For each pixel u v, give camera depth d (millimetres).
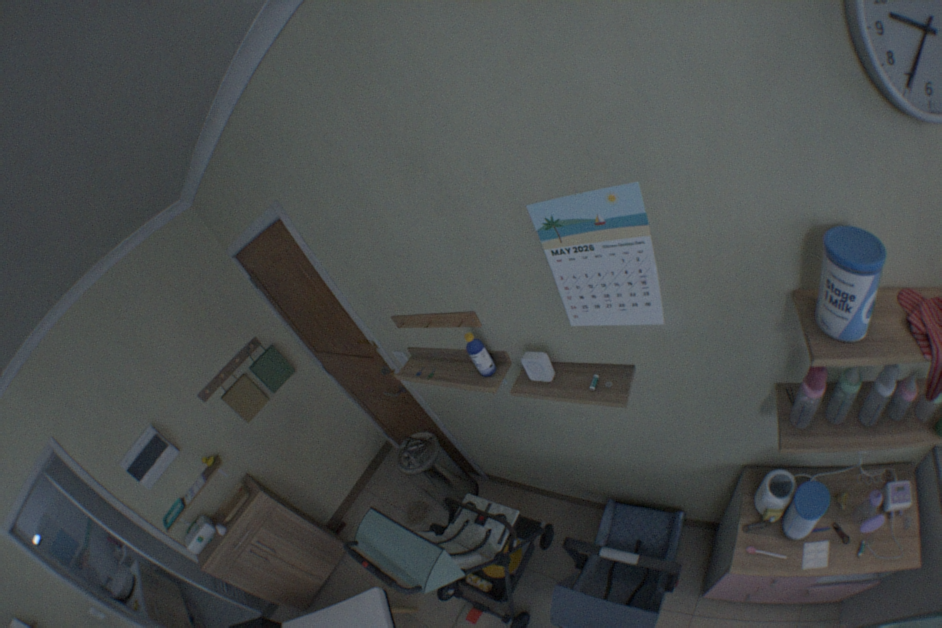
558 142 583
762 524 680
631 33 378
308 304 1712
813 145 313
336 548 2080
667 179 520
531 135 599
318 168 952
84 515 1923
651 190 551
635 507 1382
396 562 1002
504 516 1430
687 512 1284
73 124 350
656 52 380
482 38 497
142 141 714
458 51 534
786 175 380
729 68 329
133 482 1340
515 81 534
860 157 254
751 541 673
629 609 828
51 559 699
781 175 386
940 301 187
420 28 525
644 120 472
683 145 463
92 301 1238
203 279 1794
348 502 2543
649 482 1257
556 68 483
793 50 234
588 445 1284
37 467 809
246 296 2022
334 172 932
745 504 774
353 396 2462
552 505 1872
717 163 448
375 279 1218
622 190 580
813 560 478
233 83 800
